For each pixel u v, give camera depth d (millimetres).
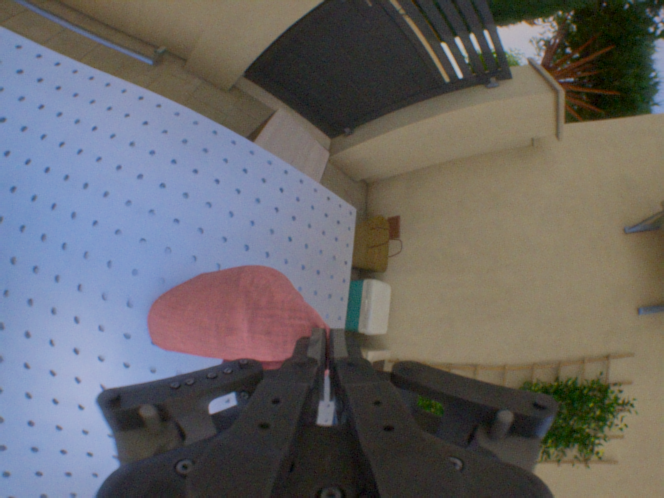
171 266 316
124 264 251
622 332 415
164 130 299
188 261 341
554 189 984
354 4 624
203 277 292
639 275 380
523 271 1095
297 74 1180
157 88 757
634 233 431
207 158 373
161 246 305
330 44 928
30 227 104
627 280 454
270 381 52
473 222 1436
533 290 1013
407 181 1942
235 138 420
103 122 192
